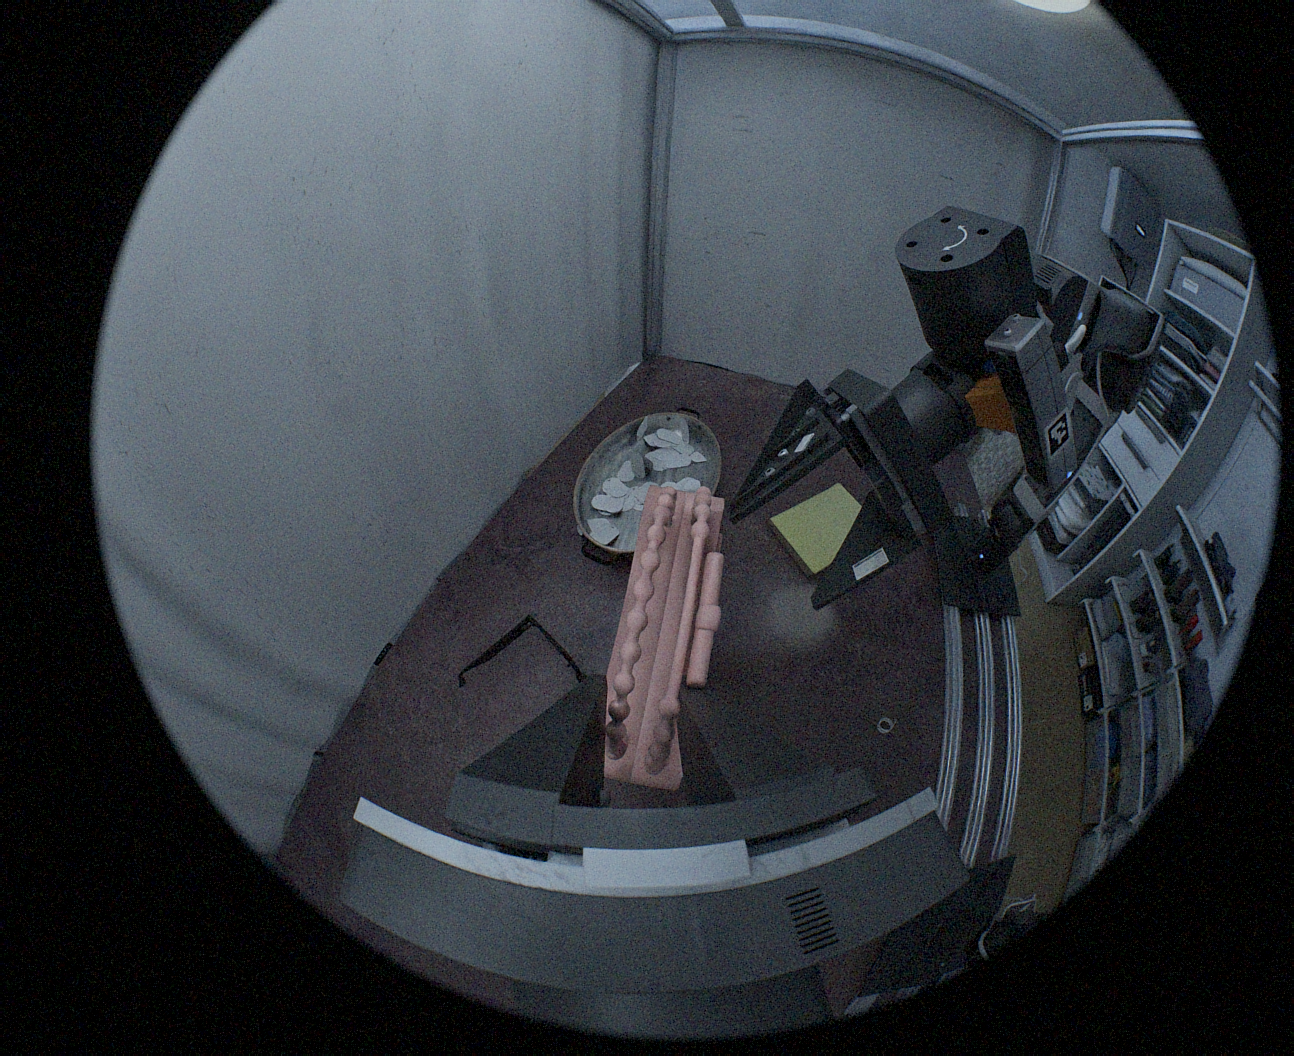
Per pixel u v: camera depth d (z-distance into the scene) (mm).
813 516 489
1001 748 183
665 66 414
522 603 368
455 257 289
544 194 367
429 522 344
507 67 197
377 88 95
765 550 461
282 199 79
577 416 650
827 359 737
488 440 425
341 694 181
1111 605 561
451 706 246
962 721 237
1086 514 885
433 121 172
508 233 343
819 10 582
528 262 398
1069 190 611
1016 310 107
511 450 495
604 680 108
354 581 231
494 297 363
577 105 328
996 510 346
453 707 246
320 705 149
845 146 448
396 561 296
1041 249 347
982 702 243
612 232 554
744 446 632
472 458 405
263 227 74
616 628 361
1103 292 90
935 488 153
